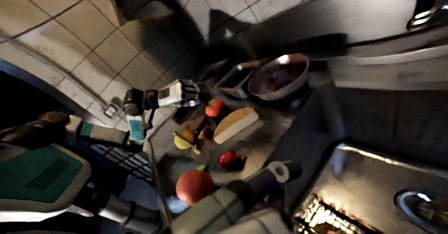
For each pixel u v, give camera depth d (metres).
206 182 0.304
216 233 0.062
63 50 0.647
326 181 0.436
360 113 0.333
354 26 0.314
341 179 0.411
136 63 0.859
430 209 0.272
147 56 0.882
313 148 0.407
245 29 0.592
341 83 0.310
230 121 0.429
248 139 0.380
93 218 3.222
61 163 0.446
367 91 0.276
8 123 2.289
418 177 0.301
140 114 0.475
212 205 0.073
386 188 0.324
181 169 0.484
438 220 0.286
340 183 0.406
